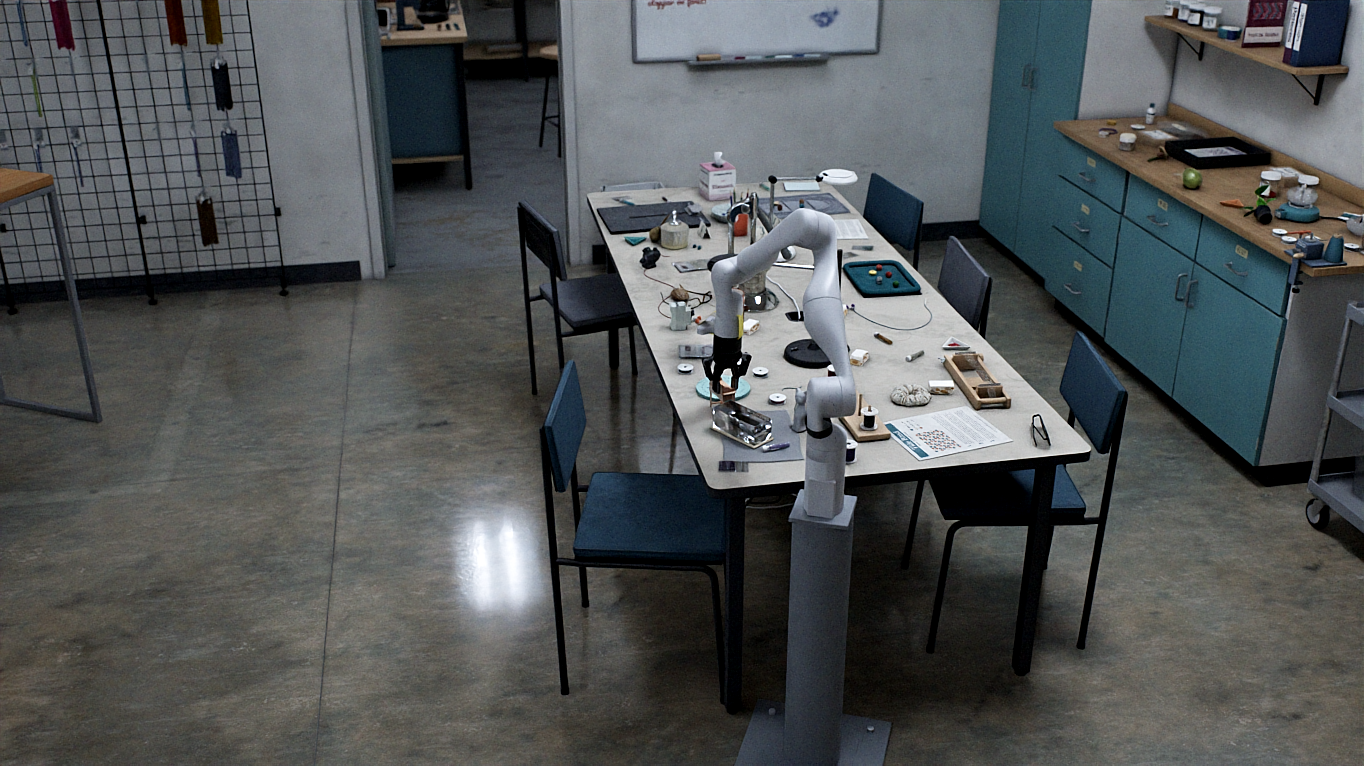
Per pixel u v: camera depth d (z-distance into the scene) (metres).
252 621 3.942
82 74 5.749
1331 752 3.427
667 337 4.013
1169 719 3.544
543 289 5.122
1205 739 3.472
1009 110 6.492
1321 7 4.653
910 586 4.109
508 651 3.811
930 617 3.962
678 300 4.265
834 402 2.936
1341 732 3.497
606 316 4.876
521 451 4.901
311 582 4.127
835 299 3.032
